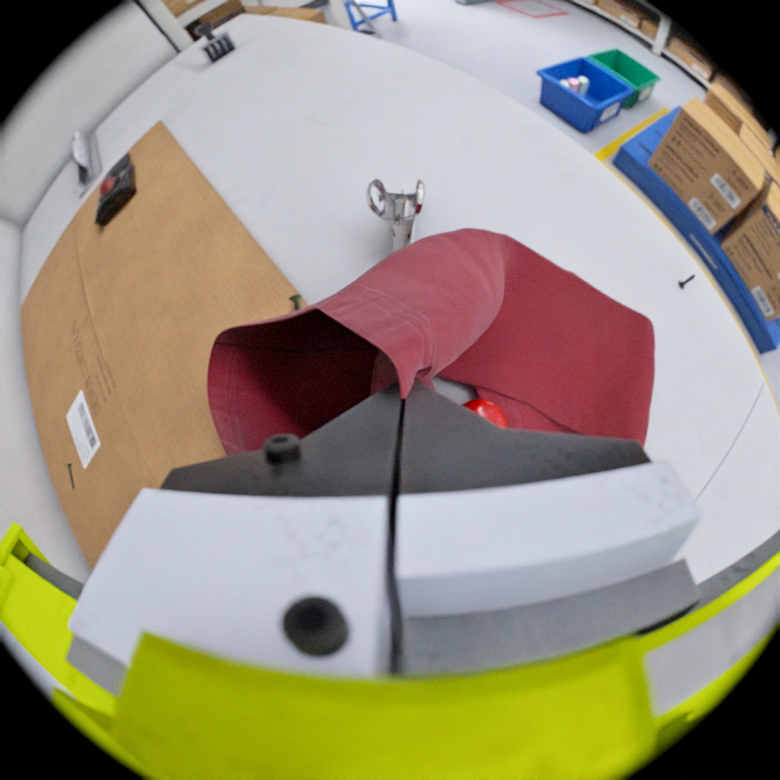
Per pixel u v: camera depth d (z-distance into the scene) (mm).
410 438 60
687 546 196
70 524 294
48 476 316
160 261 303
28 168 345
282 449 53
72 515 294
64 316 332
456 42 1345
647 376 204
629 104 1077
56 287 347
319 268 274
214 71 361
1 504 205
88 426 299
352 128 290
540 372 232
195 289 288
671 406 216
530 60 1257
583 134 1161
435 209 265
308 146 295
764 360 901
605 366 221
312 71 316
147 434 280
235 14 516
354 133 288
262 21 378
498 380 233
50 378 325
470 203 261
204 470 52
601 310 230
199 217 300
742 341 204
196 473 52
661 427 216
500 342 242
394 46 304
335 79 307
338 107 298
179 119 350
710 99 602
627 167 1057
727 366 207
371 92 295
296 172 292
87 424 299
